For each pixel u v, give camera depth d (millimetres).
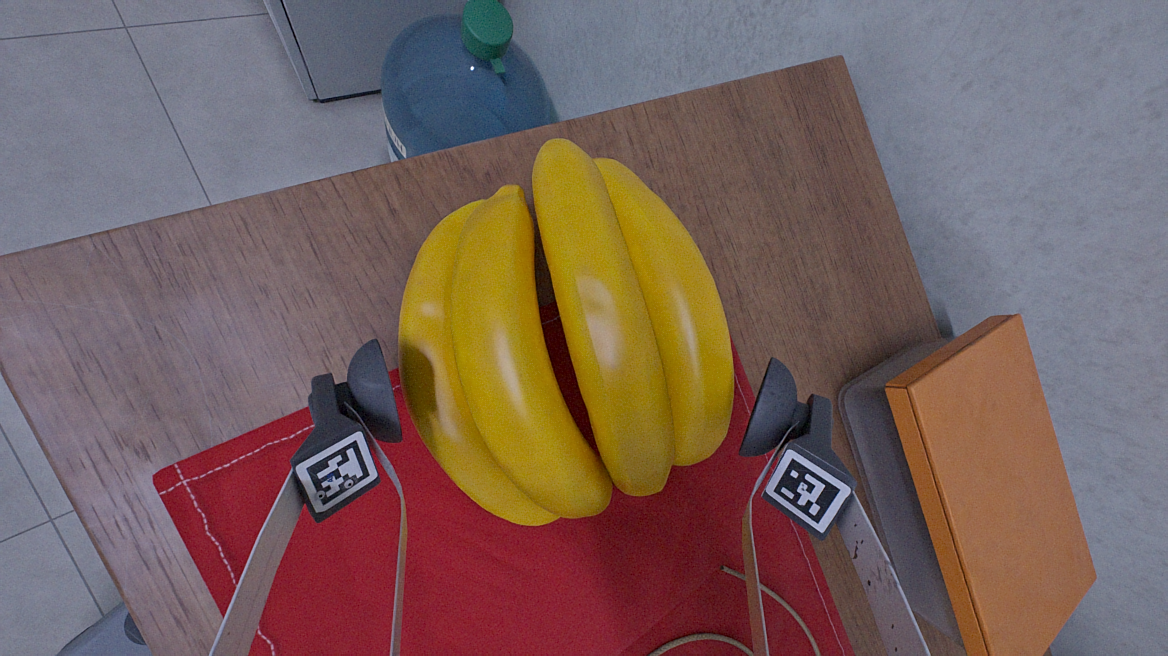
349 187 196
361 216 197
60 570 666
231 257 177
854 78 363
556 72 758
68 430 154
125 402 160
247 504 171
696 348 160
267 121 823
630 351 142
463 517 202
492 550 206
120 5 753
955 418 251
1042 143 284
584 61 676
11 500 653
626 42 580
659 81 556
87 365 157
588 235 151
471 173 218
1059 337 315
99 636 564
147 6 767
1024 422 280
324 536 180
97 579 681
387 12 709
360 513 186
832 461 116
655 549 239
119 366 161
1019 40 275
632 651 229
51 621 658
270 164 819
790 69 316
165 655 159
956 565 249
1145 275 268
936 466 241
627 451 150
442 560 197
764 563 268
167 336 167
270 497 174
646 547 237
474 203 200
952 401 252
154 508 161
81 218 710
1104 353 298
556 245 155
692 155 274
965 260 346
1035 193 296
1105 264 281
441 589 196
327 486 114
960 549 244
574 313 147
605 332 143
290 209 186
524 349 143
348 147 874
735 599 257
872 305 330
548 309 227
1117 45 244
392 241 201
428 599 193
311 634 176
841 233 323
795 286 300
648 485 160
